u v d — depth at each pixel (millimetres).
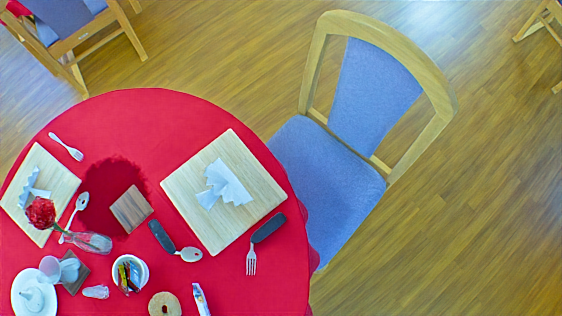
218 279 921
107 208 982
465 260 1637
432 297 1588
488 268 1619
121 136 1050
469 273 1616
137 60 2016
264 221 968
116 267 895
